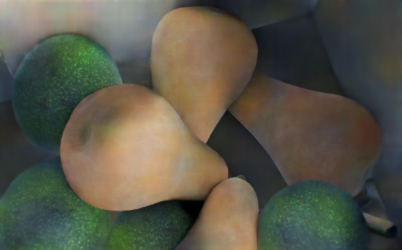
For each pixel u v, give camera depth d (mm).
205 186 448
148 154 387
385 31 442
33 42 465
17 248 414
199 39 445
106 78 438
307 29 550
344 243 408
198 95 455
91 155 389
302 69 540
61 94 425
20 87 437
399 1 416
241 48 452
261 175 515
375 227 479
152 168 391
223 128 523
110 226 498
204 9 460
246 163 517
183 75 450
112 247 443
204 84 450
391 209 506
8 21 432
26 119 442
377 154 470
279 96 485
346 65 516
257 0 506
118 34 489
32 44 467
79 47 434
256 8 518
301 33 549
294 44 546
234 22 458
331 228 407
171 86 458
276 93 487
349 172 458
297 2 529
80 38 441
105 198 394
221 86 454
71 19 452
